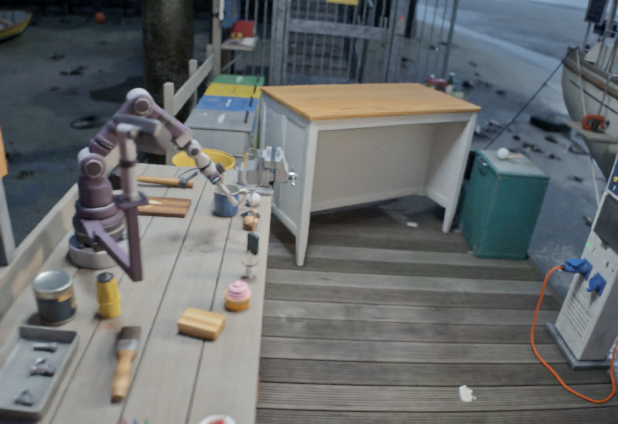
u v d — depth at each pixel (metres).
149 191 1.677
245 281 1.264
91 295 1.148
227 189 1.449
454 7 4.921
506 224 3.104
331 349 2.317
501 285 2.938
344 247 3.176
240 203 1.602
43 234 1.226
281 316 2.503
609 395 2.151
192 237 1.434
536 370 2.286
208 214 1.569
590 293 2.259
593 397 2.137
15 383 0.877
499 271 3.080
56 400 0.861
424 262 3.099
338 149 3.070
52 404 0.852
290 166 2.808
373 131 3.143
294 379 2.125
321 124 2.568
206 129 2.799
